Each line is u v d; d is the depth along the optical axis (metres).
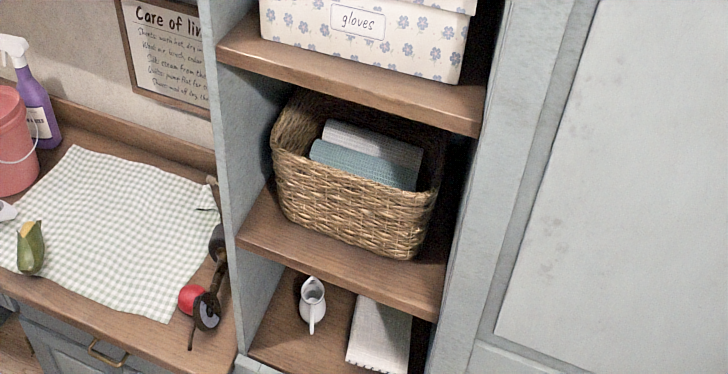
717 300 0.608
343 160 0.970
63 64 1.511
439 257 0.909
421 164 1.074
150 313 1.139
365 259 0.892
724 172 0.530
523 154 0.596
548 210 0.627
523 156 0.597
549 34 0.518
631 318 0.665
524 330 0.743
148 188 1.417
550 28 0.515
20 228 1.280
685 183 0.550
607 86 0.528
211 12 0.682
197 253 1.270
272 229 0.925
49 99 1.457
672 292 0.624
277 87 0.978
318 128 1.106
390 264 0.889
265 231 0.920
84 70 1.492
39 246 1.188
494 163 0.616
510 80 0.557
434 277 0.876
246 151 0.887
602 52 0.513
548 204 0.623
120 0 1.297
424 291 0.854
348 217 0.869
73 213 1.331
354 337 1.096
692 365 0.669
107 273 1.207
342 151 0.983
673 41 0.485
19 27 1.496
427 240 0.936
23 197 1.356
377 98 0.658
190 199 1.400
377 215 0.838
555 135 0.581
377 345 1.086
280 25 0.710
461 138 1.135
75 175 1.430
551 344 0.738
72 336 1.254
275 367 1.081
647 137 0.540
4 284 1.166
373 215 0.840
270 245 0.898
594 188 0.591
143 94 1.432
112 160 1.486
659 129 0.531
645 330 0.667
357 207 0.844
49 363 1.394
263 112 0.931
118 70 1.443
